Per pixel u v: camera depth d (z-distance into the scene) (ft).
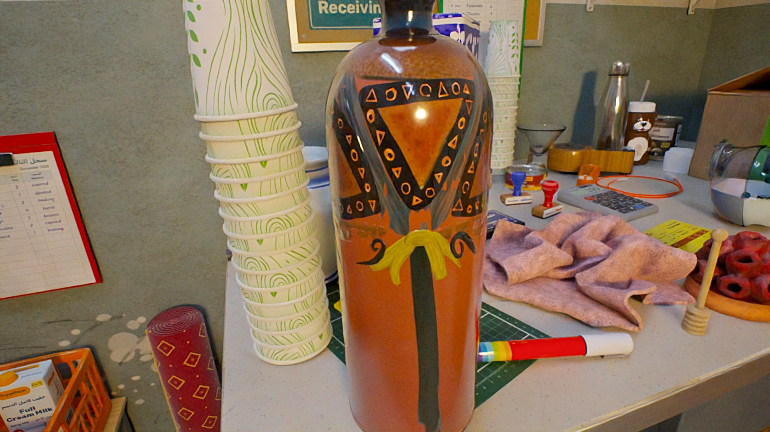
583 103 3.668
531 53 3.319
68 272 2.657
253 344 1.304
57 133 2.430
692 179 2.877
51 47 2.279
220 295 3.137
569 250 1.652
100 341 2.945
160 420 3.332
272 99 0.958
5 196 2.394
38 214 2.486
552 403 1.047
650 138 3.261
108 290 2.843
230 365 1.229
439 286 0.756
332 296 1.565
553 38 3.340
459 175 0.691
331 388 1.128
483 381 1.119
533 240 1.643
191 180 2.783
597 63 3.571
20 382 2.383
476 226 0.763
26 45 2.237
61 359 2.773
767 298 1.262
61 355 2.763
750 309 1.312
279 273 1.108
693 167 2.920
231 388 1.139
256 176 0.992
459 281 0.774
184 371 2.740
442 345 0.811
